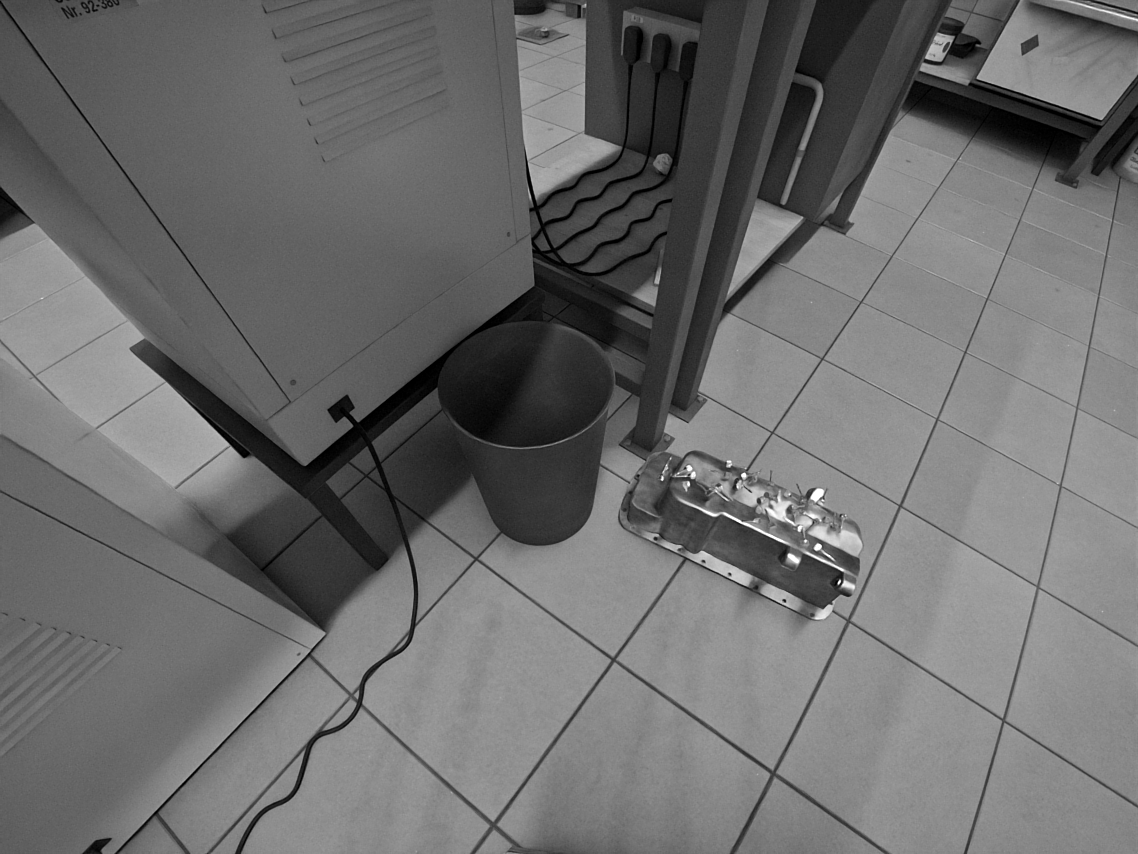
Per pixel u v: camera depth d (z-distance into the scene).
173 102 0.294
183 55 0.285
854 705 0.733
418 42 0.396
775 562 0.769
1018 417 1.045
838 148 0.944
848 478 0.939
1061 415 1.056
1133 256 1.424
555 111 1.700
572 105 1.732
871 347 1.129
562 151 1.542
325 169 0.397
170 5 0.267
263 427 0.537
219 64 0.301
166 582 0.457
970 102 1.981
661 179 1.133
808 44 0.847
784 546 0.728
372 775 0.663
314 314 0.467
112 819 0.554
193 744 0.610
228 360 0.421
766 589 0.814
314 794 0.647
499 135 0.524
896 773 0.688
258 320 0.424
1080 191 1.623
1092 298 1.293
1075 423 1.047
